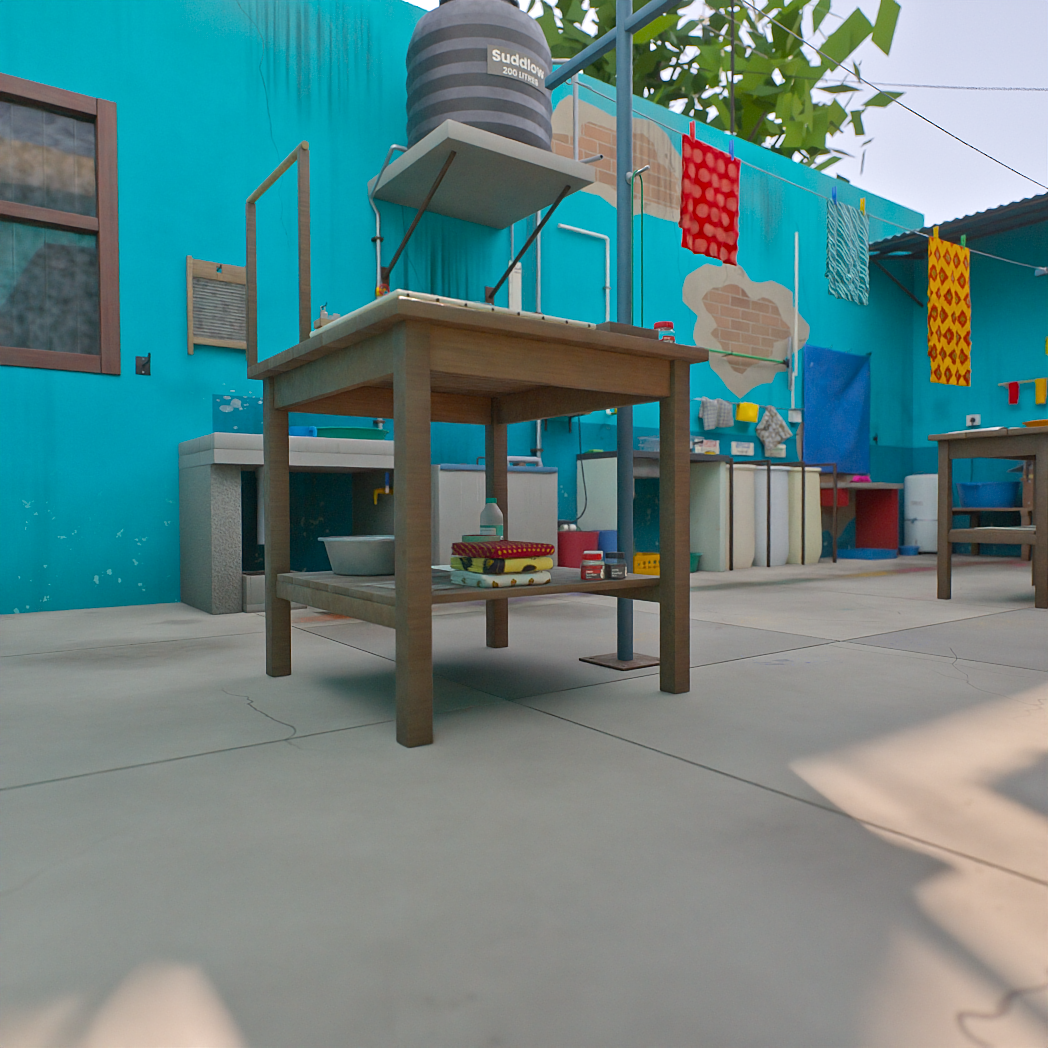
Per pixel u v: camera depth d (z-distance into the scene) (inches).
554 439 190.15
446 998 27.04
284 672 79.02
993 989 27.41
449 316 55.08
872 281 268.92
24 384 127.12
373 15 161.24
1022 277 255.82
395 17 164.10
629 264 83.71
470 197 161.32
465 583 65.93
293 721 62.18
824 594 149.43
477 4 143.49
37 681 76.98
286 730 59.67
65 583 130.90
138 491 137.11
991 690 71.57
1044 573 127.32
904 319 281.17
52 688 73.95
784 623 112.84
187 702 68.40
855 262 127.90
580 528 183.21
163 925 31.85
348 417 159.42
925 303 281.29
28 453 127.58
